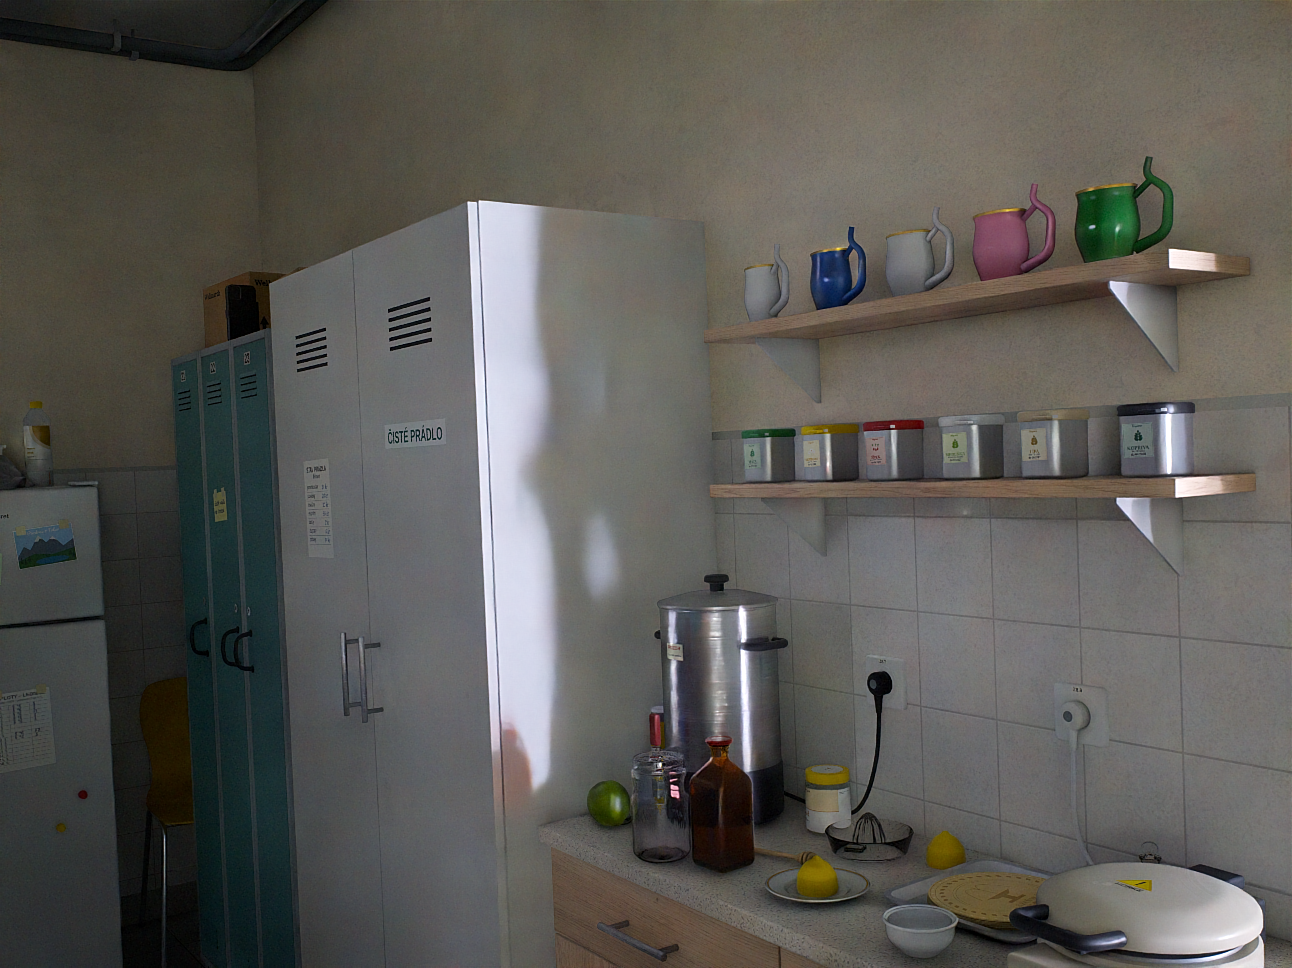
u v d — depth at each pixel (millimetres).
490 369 2143
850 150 2082
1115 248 1563
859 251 1926
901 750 2054
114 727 4166
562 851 2083
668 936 1881
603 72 2658
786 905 1714
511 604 2166
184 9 3984
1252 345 1544
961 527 1930
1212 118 1572
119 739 4175
